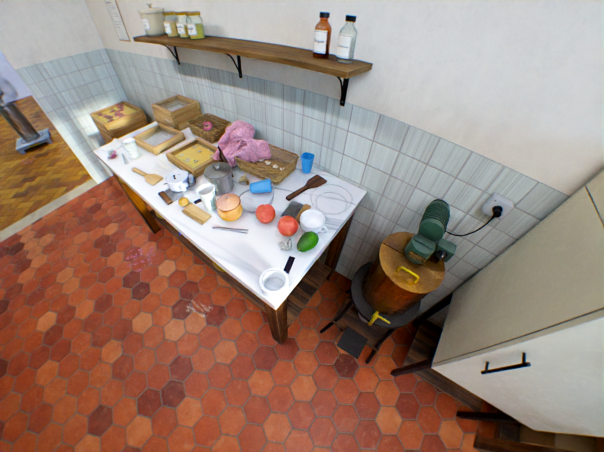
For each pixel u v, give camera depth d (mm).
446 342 939
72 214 2079
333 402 1264
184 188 1050
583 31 408
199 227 949
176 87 1560
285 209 1035
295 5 763
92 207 2160
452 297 1160
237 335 1496
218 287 1715
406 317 1026
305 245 860
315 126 1103
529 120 584
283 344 1481
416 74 701
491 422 1178
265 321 1576
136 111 1965
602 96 451
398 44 672
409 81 729
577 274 462
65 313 1446
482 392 810
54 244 1826
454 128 738
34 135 2850
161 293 1639
